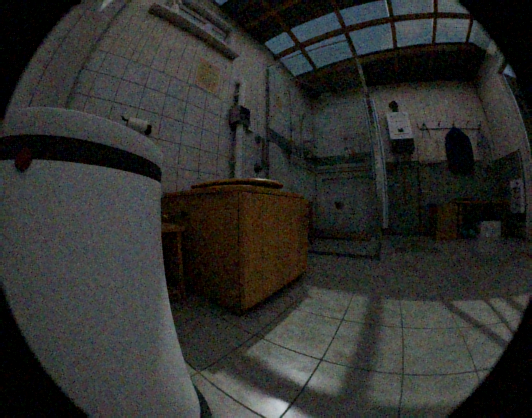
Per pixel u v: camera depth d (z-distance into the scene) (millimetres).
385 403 147
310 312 549
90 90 484
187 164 1021
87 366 52
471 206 1433
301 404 193
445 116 1595
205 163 1134
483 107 1134
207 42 1036
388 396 161
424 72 1672
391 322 408
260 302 620
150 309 131
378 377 220
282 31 1511
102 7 195
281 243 707
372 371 244
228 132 1299
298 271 841
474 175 1394
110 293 92
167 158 908
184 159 1002
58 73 195
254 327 469
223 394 215
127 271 113
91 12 153
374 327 407
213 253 602
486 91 922
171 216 737
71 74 309
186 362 290
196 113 1051
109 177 101
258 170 1574
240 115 1292
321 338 401
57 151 61
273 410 182
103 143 92
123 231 114
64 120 61
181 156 984
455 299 394
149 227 151
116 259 104
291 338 413
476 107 1226
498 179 1123
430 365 189
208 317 505
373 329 399
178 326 428
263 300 636
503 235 907
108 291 91
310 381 252
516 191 726
